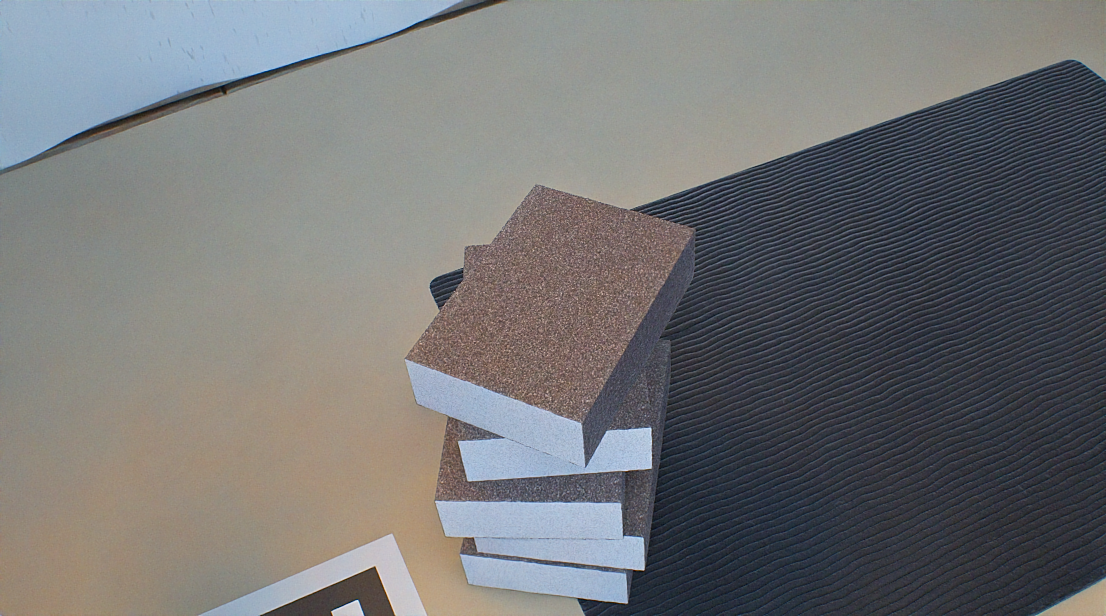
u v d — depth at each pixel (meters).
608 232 0.410
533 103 0.691
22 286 0.612
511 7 0.775
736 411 0.507
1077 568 0.436
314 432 0.522
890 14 0.732
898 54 0.699
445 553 0.470
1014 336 0.524
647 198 0.619
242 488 0.502
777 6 0.749
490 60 0.729
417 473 0.500
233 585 0.466
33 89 0.674
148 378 0.554
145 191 0.663
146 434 0.529
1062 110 0.643
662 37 0.732
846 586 0.440
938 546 0.449
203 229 0.633
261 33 0.725
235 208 0.644
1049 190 0.595
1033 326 0.528
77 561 0.480
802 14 0.740
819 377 0.517
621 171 0.638
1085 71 0.669
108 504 0.501
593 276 0.395
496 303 0.389
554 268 0.399
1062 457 0.474
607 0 0.771
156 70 0.717
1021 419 0.490
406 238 0.612
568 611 0.446
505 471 0.394
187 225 0.637
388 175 0.653
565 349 0.372
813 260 0.572
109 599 0.465
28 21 0.647
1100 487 0.461
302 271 0.601
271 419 0.529
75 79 0.690
